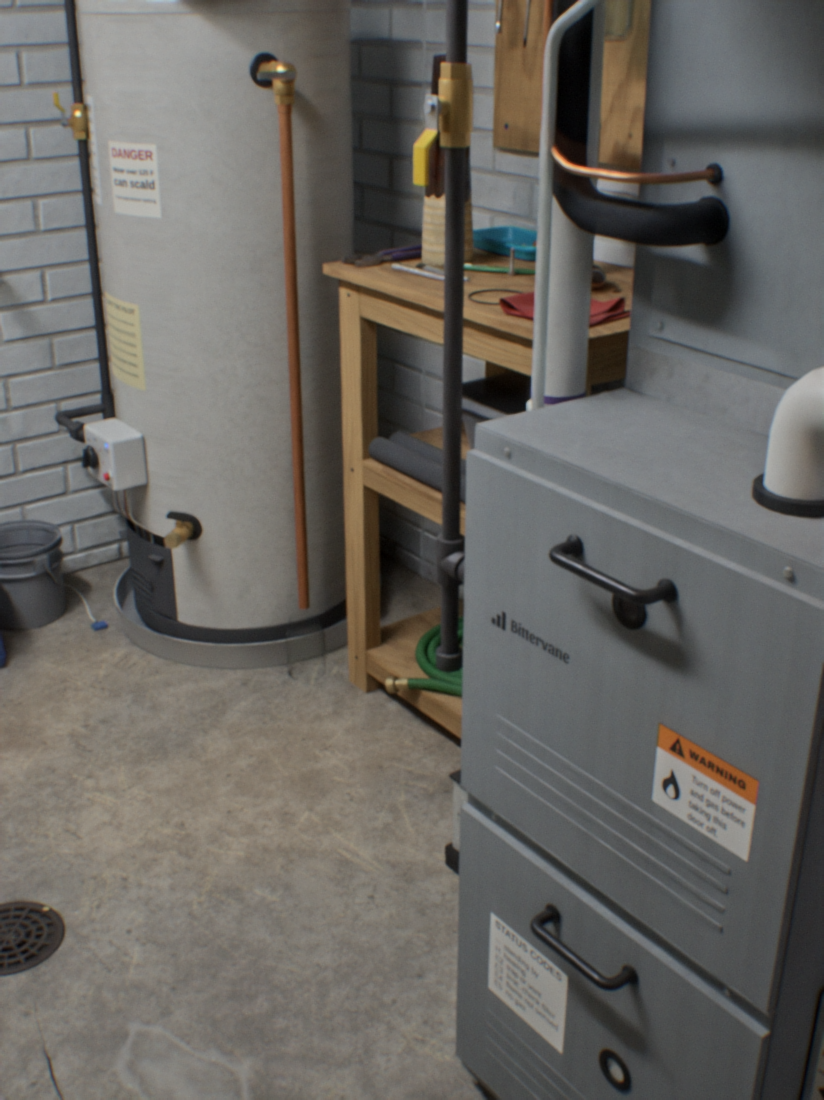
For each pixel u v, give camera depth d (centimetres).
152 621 272.6
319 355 248.9
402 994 179.1
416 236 271.9
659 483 112.3
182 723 244.6
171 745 237.5
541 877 135.5
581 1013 135.8
